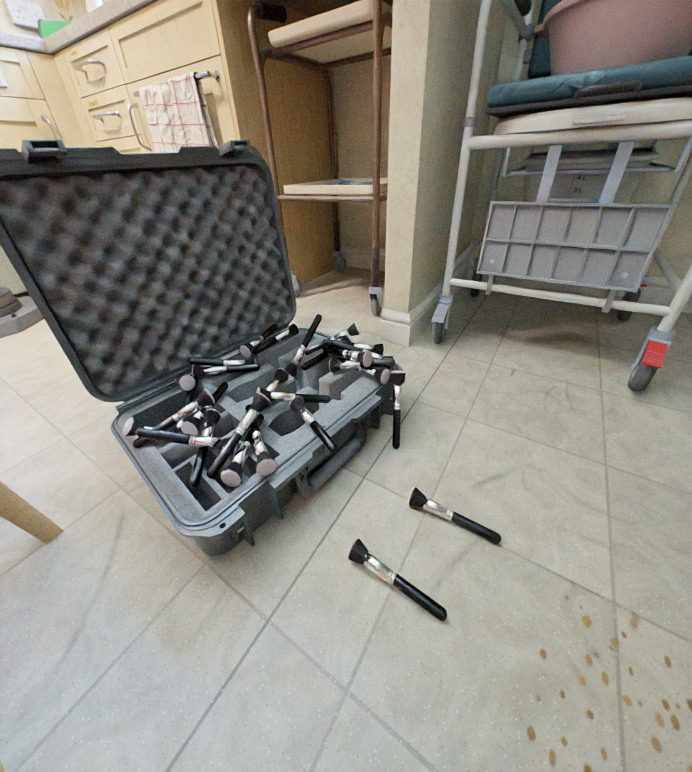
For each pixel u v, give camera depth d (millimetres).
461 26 715
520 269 767
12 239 465
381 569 416
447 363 856
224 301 717
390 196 778
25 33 1613
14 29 1580
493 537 451
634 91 544
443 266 1081
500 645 363
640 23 552
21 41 1245
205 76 928
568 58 640
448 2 635
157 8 960
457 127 856
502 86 630
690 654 349
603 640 362
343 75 1286
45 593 430
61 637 388
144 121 1215
